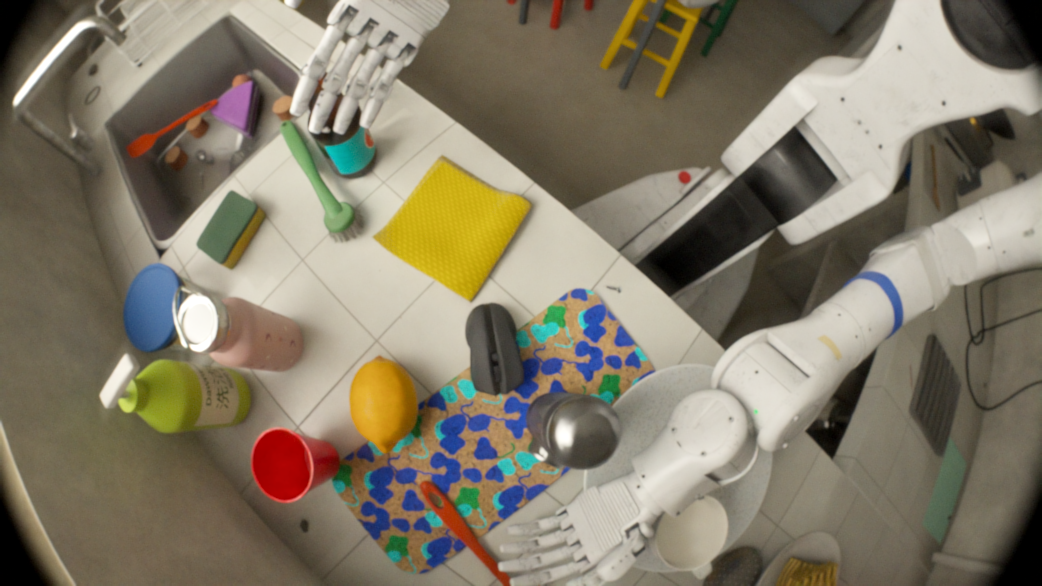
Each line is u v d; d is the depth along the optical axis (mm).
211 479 338
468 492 397
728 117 1656
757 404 294
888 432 466
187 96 631
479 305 437
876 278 312
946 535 411
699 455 287
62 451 161
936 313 550
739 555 391
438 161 502
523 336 451
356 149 431
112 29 271
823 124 376
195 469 325
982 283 612
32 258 234
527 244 486
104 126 474
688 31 1269
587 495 363
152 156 636
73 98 486
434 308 454
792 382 279
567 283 478
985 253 227
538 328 455
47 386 182
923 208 628
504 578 366
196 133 668
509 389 409
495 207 483
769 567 378
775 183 496
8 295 172
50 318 230
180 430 274
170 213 561
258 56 642
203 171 664
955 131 756
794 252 1282
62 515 122
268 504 366
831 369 274
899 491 437
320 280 448
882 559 399
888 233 854
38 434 143
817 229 469
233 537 292
